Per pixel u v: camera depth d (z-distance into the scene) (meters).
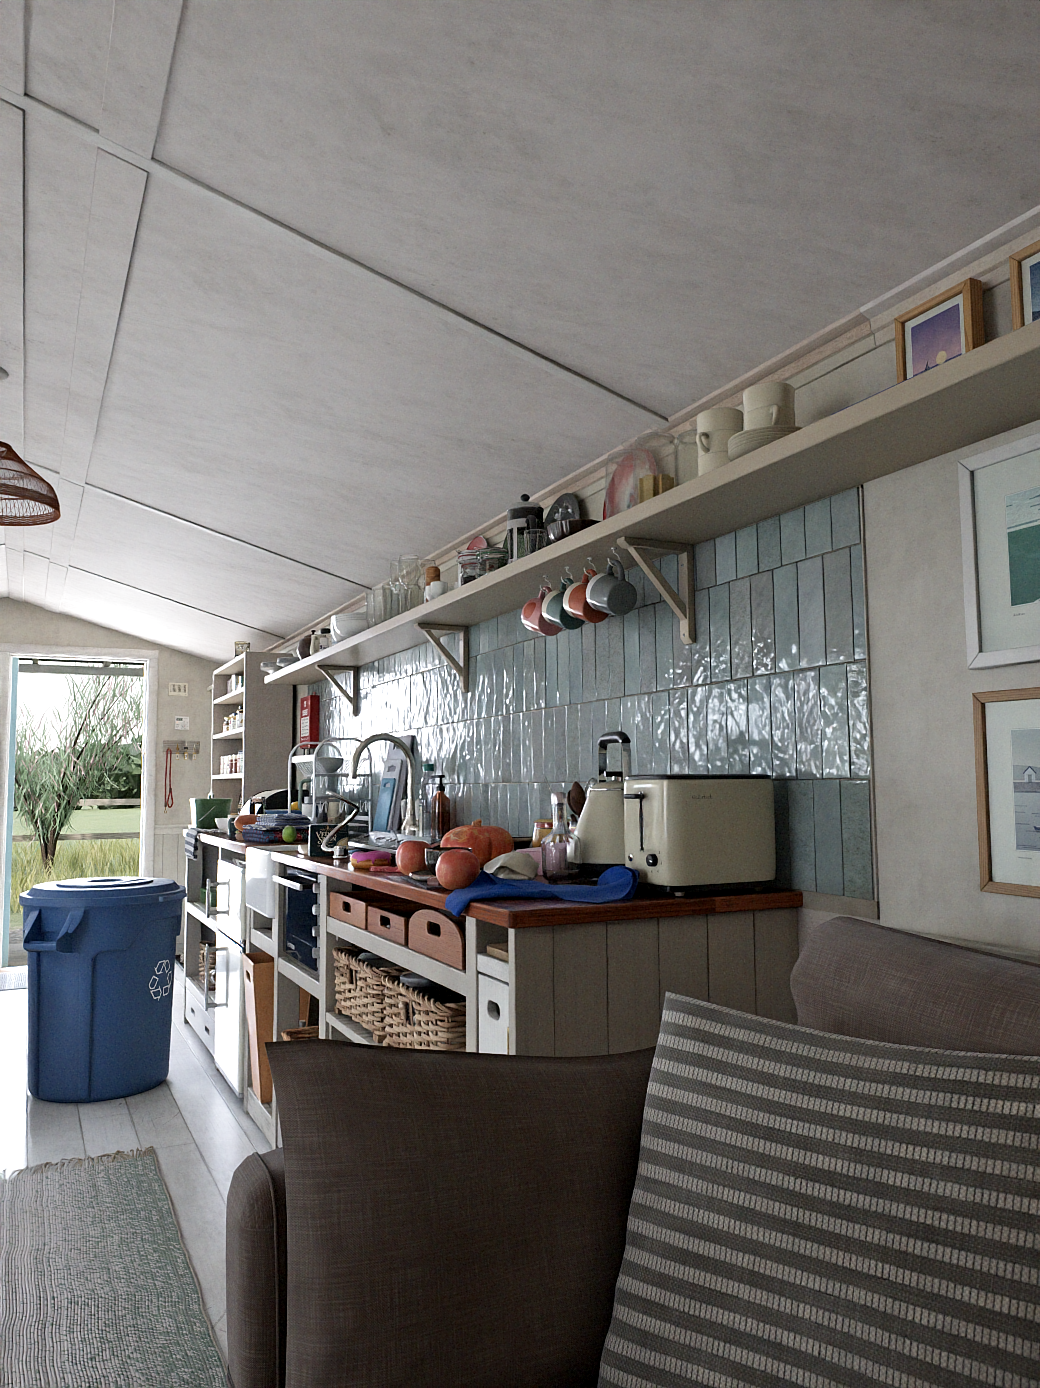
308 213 1.837
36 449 3.467
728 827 1.806
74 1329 2.055
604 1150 1.126
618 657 2.456
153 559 4.535
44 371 2.811
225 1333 2.049
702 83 1.357
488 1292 1.031
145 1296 2.188
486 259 1.841
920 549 1.640
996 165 1.371
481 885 1.925
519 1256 1.059
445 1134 1.067
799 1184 0.963
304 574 4.173
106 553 4.637
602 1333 1.067
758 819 1.839
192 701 6.726
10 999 5.316
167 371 2.620
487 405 2.378
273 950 3.149
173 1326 2.062
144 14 1.464
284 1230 1.095
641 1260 1.034
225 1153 3.056
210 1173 2.903
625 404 2.204
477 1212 1.051
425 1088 1.092
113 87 1.627
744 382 2.011
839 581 1.795
